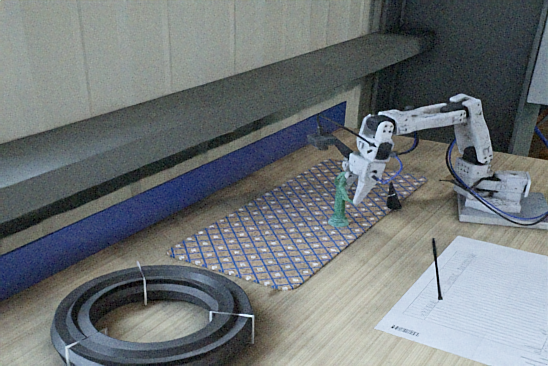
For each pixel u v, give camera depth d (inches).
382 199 50.84
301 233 45.16
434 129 91.42
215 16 58.36
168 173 59.13
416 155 60.65
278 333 34.65
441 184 54.23
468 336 34.81
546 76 77.38
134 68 50.80
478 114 44.46
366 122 43.28
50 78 45.32
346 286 39.11
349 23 79.01
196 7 55.69
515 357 33.32
